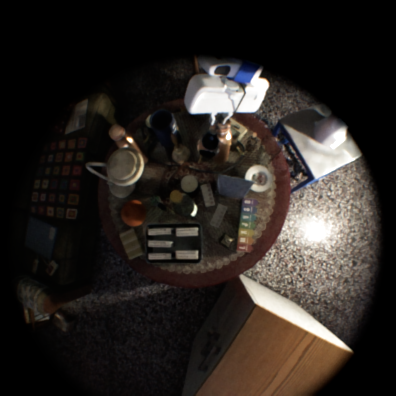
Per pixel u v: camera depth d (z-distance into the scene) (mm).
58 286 1218
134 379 1621
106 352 1644
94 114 1116
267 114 1379
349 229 1338
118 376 1642
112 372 1649
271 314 680
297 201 1384
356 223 1327
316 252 1381
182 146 676
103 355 1650
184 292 1523
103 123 1209
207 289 1498
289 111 1354
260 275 1442
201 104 342
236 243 704
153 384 1598
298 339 671
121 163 526
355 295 1347
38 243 1191
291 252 1406
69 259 1198
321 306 1389
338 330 1375
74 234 1213
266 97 1371
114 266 1591
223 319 1006
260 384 696
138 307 1579
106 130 1312
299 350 672
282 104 1358
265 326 685
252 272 1449
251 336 693
